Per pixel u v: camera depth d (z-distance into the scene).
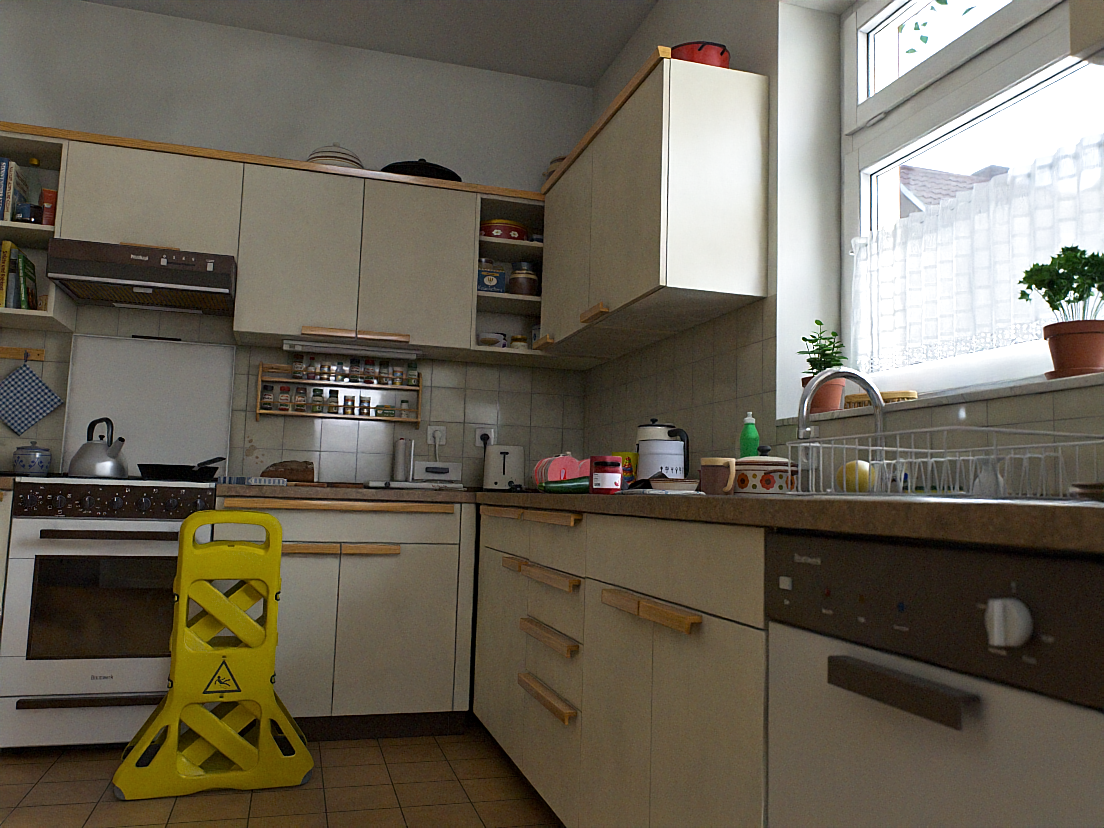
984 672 0.851
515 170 3.965
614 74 3.825
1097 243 1.615
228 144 3.616
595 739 1.886
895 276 2.142
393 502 3.097
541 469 2.680
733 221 2.438
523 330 3.890
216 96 3.619
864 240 2.293
